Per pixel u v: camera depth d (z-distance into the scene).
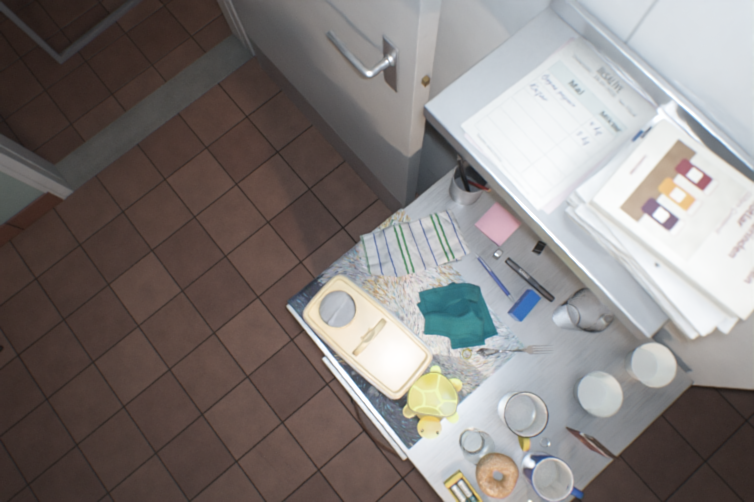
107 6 2.239
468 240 1.189
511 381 1.115
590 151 0.656
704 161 0.584
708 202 0.573
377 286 1.172
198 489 1.781
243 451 1.804
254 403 1.840
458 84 0.686
